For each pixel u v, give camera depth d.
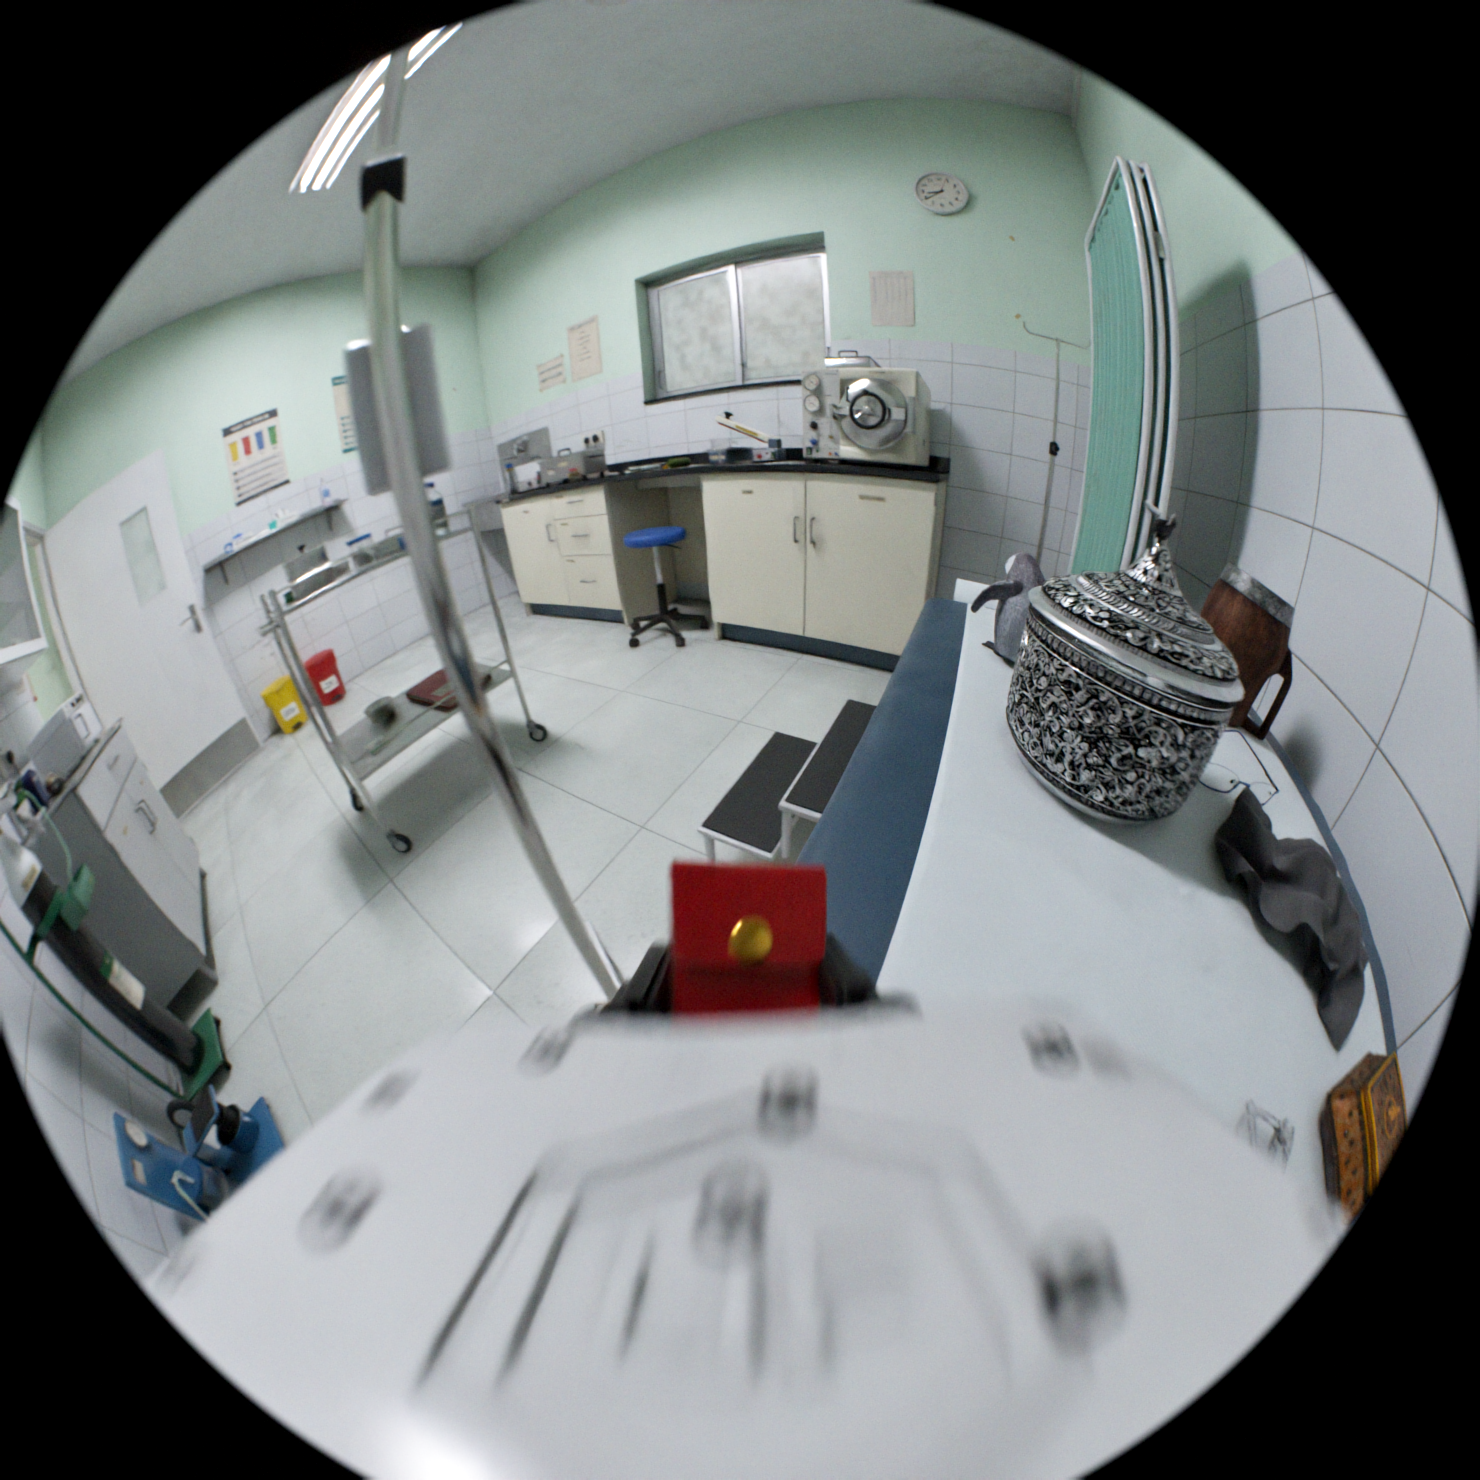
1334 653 0.182
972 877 0.221
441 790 1.453
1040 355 1.100
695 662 2.082
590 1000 0.861
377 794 1.461
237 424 1.086
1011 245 0.804
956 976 0.178
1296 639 0.268
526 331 2.117
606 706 1.816
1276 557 0.291
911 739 0.331
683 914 0.111
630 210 1.319
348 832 1.295
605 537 2.213
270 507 1.574
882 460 1.376
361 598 2.431
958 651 0.450
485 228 1.358
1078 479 1.341
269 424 1.293
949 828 0.250
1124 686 0.184
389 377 0.167
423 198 0.772
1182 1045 0.117
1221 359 0.258
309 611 2.099
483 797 1.407
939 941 0.194
